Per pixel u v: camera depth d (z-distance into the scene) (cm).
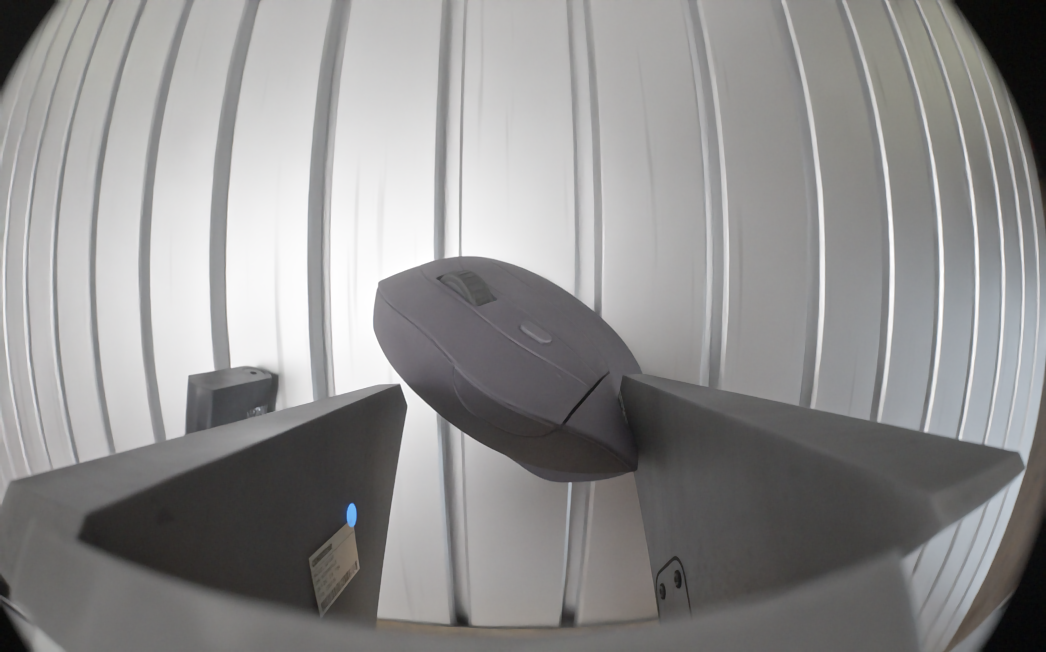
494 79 15.0
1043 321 15.0
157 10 14.1
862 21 13.4
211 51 14.7
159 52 14.6
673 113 15.0
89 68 14.5
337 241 16.0
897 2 12.7
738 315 16.0
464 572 19.1
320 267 17.1
